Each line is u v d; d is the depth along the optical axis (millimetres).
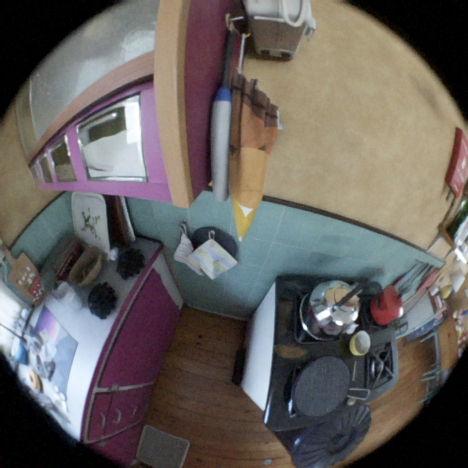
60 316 262
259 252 557
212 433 370
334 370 260
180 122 86
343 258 488
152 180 138
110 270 494
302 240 477
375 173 270
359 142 239
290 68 173
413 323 479
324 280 554
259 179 169
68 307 309
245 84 110
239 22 60
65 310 292
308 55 132
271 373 303
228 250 575
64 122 66
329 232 430
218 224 508
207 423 445
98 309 344
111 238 607
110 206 508
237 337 1033
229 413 534
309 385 235
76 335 249
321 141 275
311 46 109
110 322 343
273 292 585
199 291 915
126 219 547
